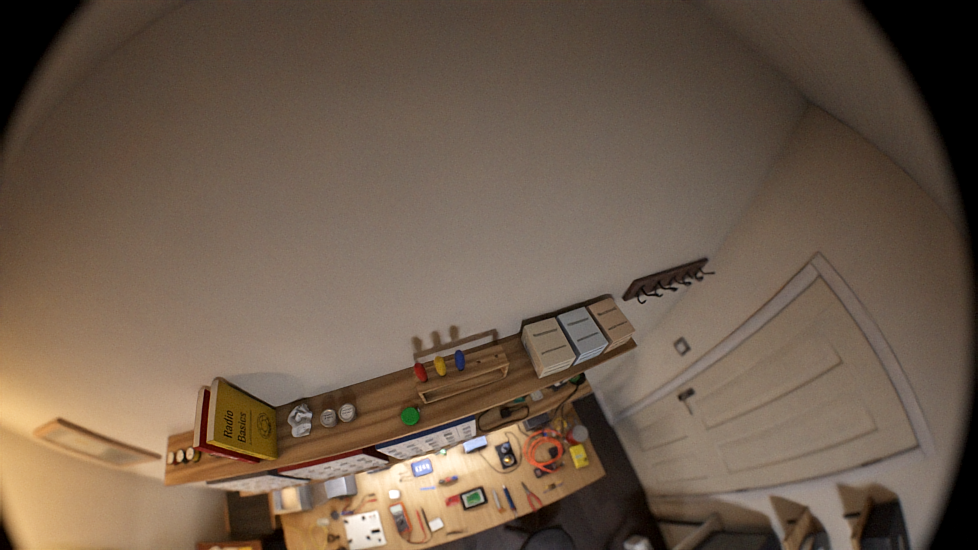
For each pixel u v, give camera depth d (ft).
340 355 2.000
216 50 0.392
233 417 1.631
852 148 0.771
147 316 0.964
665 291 3.338
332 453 2.068
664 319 4.396
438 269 1.643
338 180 0.987
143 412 1.513
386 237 1.323
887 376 0.851
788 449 2.165
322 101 0.709
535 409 3.625
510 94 0.907
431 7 0.554
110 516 1.616
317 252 1.229
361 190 1.067
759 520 2.502
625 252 2.180
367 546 3.400
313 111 0.724
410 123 0.902
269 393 2.066
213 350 1.409
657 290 3.188
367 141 0.902
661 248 2.336
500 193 1.332
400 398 2.359
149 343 1.089
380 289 1.605
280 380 1.973
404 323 1.963
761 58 0.724
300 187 0.938
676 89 0.969
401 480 4.065
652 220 1.917
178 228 0.774
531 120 1.031
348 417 2.188
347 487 3.631
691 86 0.952
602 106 1.027
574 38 0.728
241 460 1.787
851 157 0.822
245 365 1.659
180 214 0.738
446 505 3.847
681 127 1.197
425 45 0.666
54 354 0.609
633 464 6.316
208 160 0.659
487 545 5.510
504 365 2.193
